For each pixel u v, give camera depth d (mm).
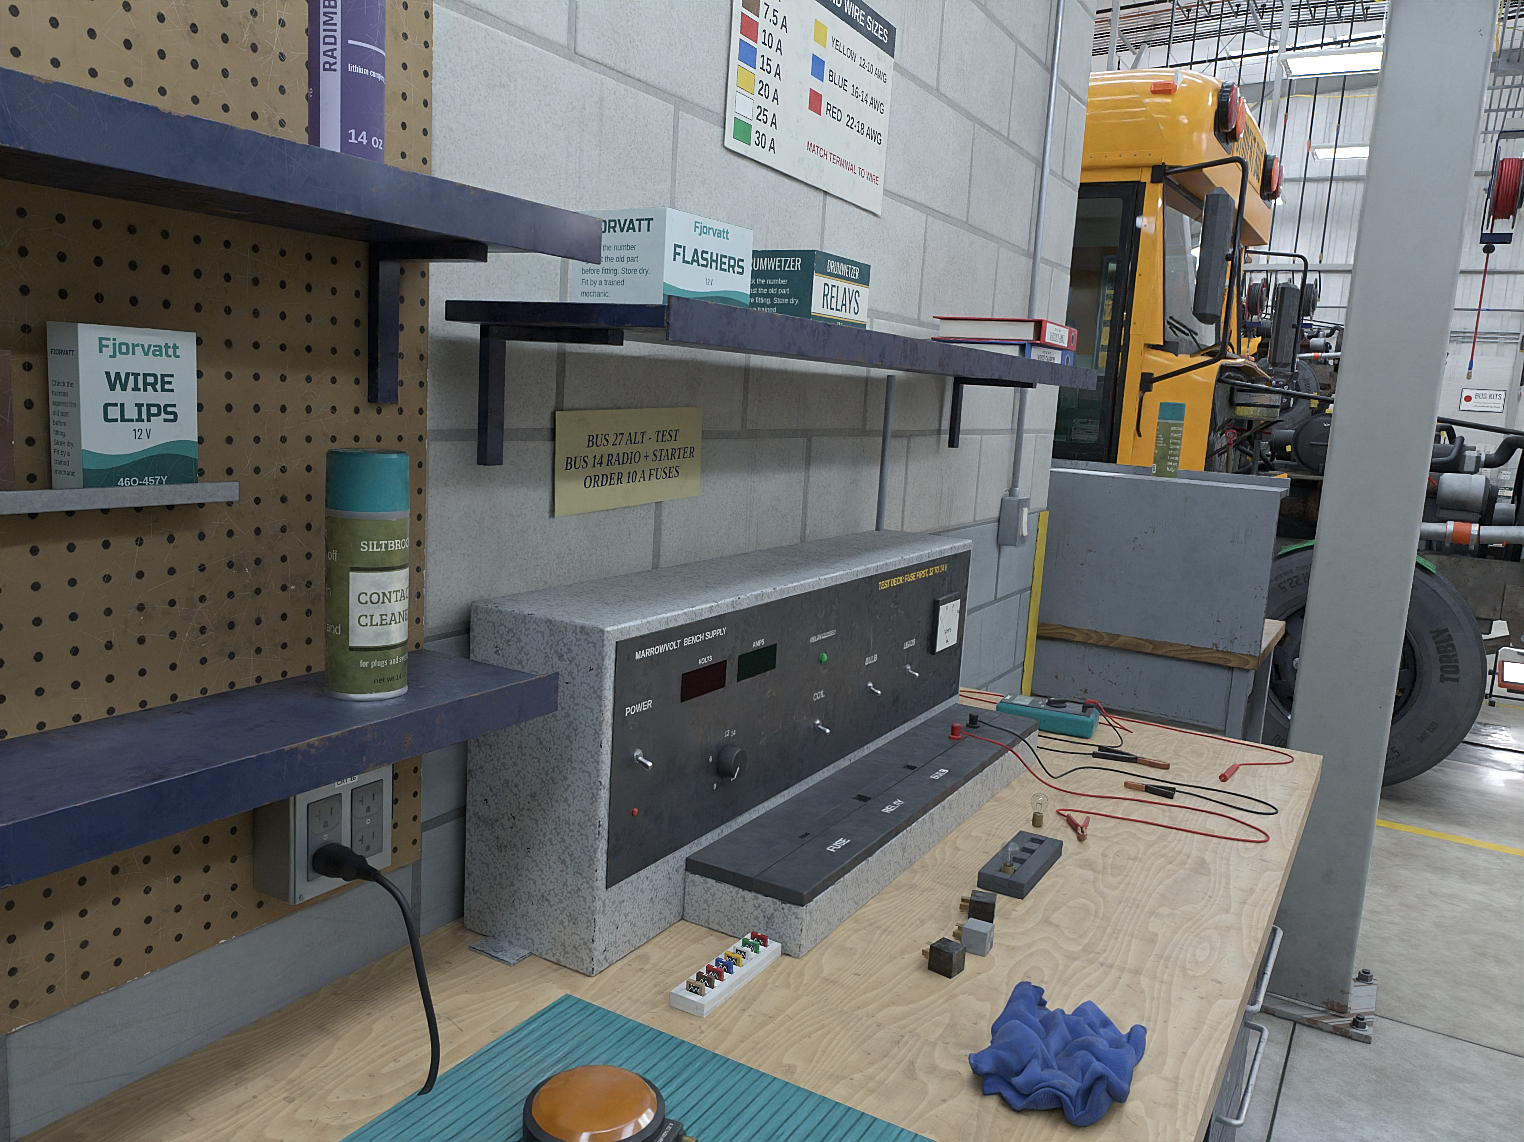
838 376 1889
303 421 980
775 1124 933
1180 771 1932
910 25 1949
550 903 1166
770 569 1507
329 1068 977
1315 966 2907
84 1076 908
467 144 1126
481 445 1159
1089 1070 956
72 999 870
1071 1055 1019
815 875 1247
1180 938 1317
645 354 1423
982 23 2221
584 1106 871
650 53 1354
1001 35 2316
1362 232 2687
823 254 1369
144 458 820
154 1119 898
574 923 1152
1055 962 1242
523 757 1164
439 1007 1080
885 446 1981
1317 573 2810
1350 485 2754
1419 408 2666
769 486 1736
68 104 592
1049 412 2945
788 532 1808
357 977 1124
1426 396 2656
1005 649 2885
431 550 1157
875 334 1325
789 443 1773
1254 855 1581
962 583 1939
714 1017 1092
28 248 774
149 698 892
